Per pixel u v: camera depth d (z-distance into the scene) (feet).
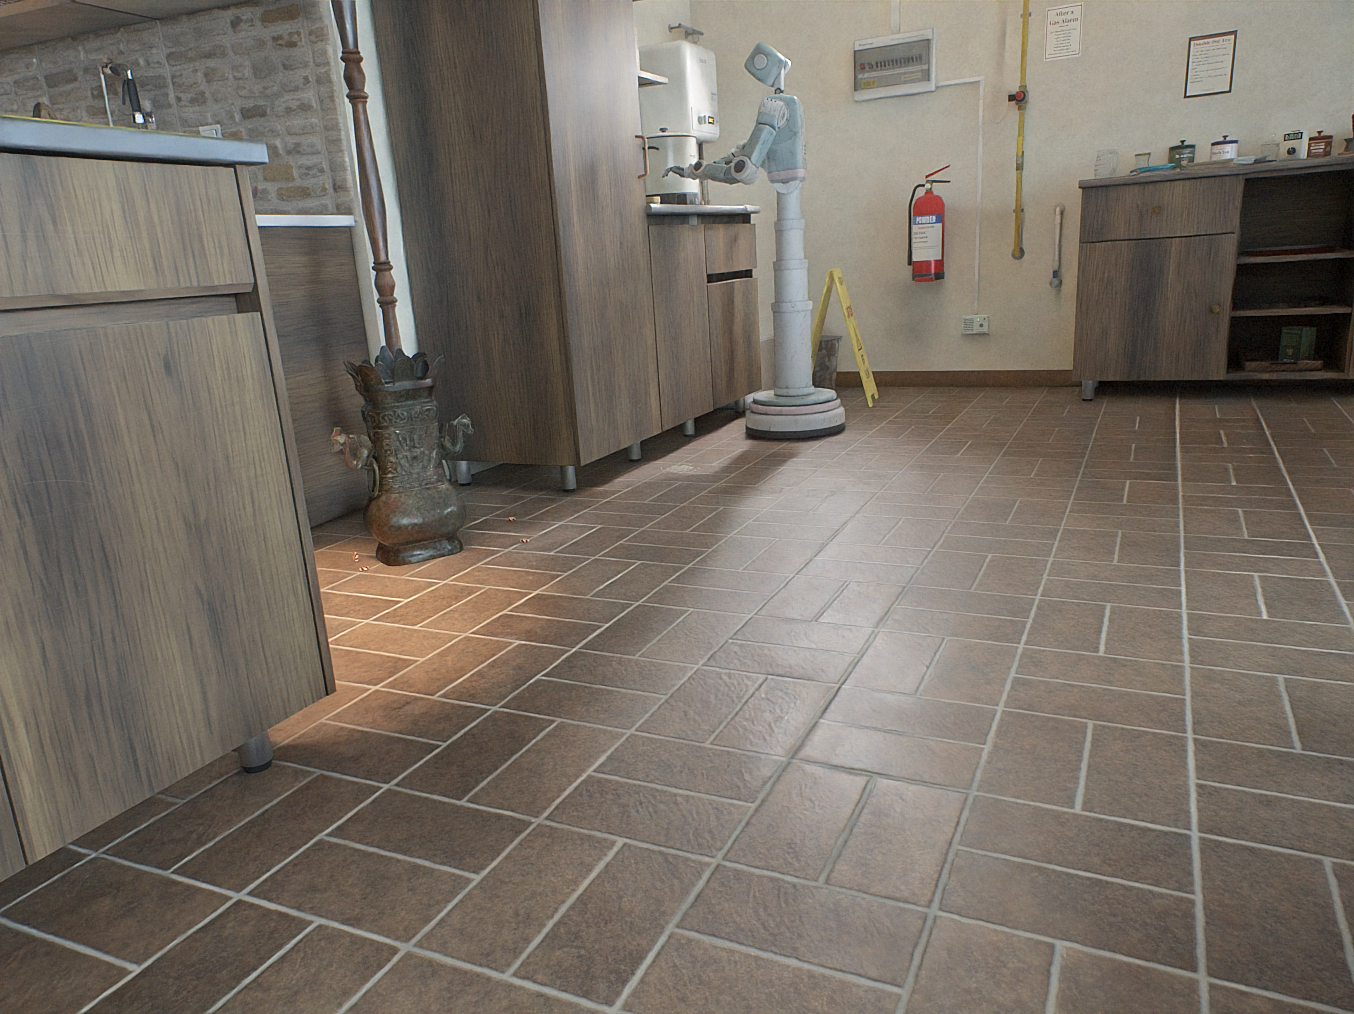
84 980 3.653
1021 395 14.734
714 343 13.115
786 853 4.090
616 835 4.290
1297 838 4.013
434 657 6.352
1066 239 14.747
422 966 3.583
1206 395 13.725
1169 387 14.558
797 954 3.516
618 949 3.598
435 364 8.155
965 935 3.563
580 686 5.784
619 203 10.621
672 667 5.963
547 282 9.810
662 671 5.916
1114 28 13.823
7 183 3.579
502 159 9.663
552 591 7.454
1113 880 3.814
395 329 9.310
